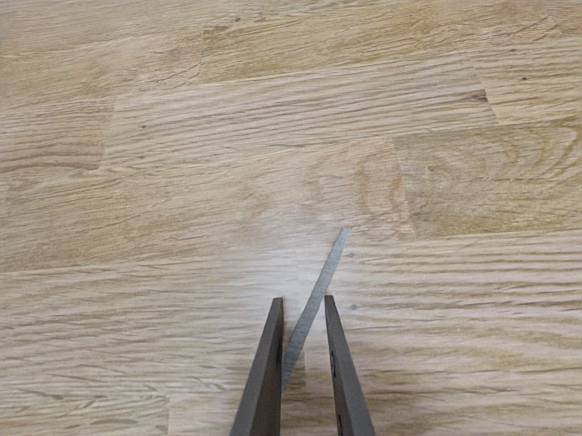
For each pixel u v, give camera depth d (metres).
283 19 0.186
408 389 0.100
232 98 0.163
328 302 0.100
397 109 0.148
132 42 0.193
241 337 0.113
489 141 0.135
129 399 0.109
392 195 0.130
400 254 0.119
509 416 0.095
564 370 0.098
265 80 0.166
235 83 0.168
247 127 0.154
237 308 0.118
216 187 0.141
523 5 0.167
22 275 0.134
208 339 0.114
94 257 0.134
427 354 0.104
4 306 0.129
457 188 0.128
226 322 0.116
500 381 0.098
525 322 0.105
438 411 0.097
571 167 0.126
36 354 0.119
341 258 0.121
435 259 0.117
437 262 0.116
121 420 0.106
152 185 0.146
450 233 0.120
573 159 0.127
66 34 0.205
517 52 0.154
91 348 0.118
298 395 0.103
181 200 0.141
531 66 0.150
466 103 0.145
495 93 0.145
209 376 0.109
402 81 0.155
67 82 0.184
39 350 0.120
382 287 0.115
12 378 0.116
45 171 0.157
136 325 0.119
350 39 0.172
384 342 0.107
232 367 0.109
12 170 0.160
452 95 0.148
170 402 0.107
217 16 0.194
